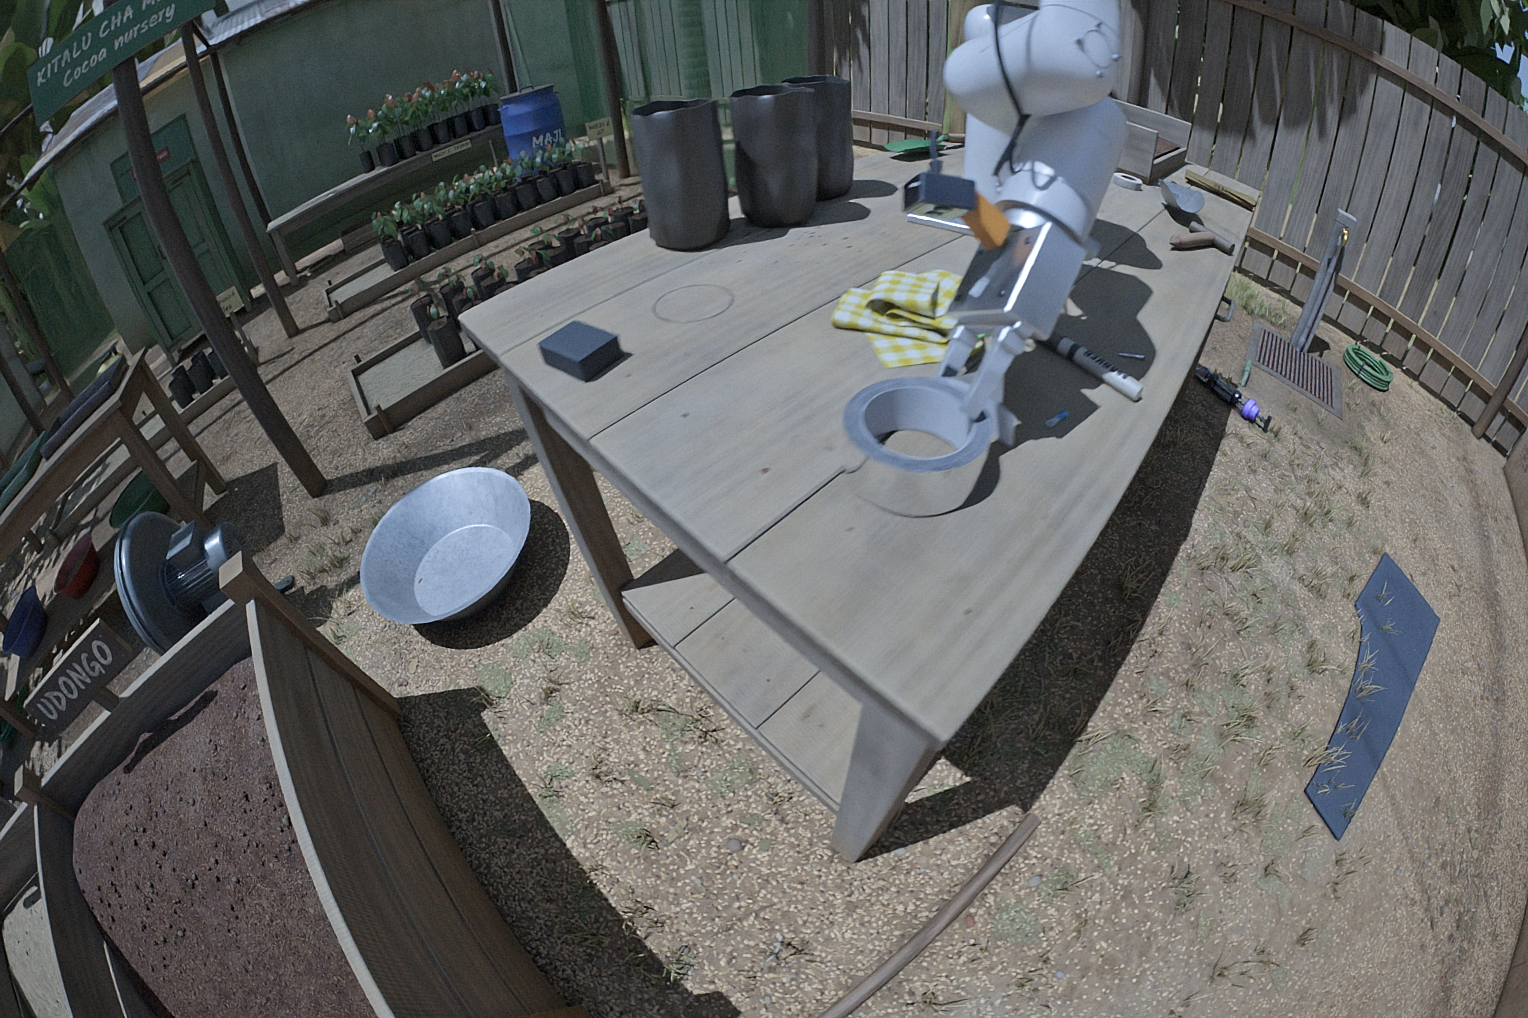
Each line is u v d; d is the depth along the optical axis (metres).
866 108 3.775
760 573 0.355
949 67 0.347
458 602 1.299
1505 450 1.318
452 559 1.397
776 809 0.945
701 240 0.696
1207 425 1.583
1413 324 1.618
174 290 2.666
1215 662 1.026
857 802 0.579
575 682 1.147
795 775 0.824
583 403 0.492
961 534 0.365
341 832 0.529
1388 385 1.667
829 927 0.782
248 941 0.456
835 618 0.329
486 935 0.665
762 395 0.480
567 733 1.064
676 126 0.585
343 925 0.382
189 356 2.940
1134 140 0.936
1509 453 1.297
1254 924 0.597
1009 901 0.771
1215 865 0.716
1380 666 0.876
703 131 0.601
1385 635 0.929
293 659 0.737
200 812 0.521
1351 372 1.804
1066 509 0.372
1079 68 0.257
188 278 0.970
